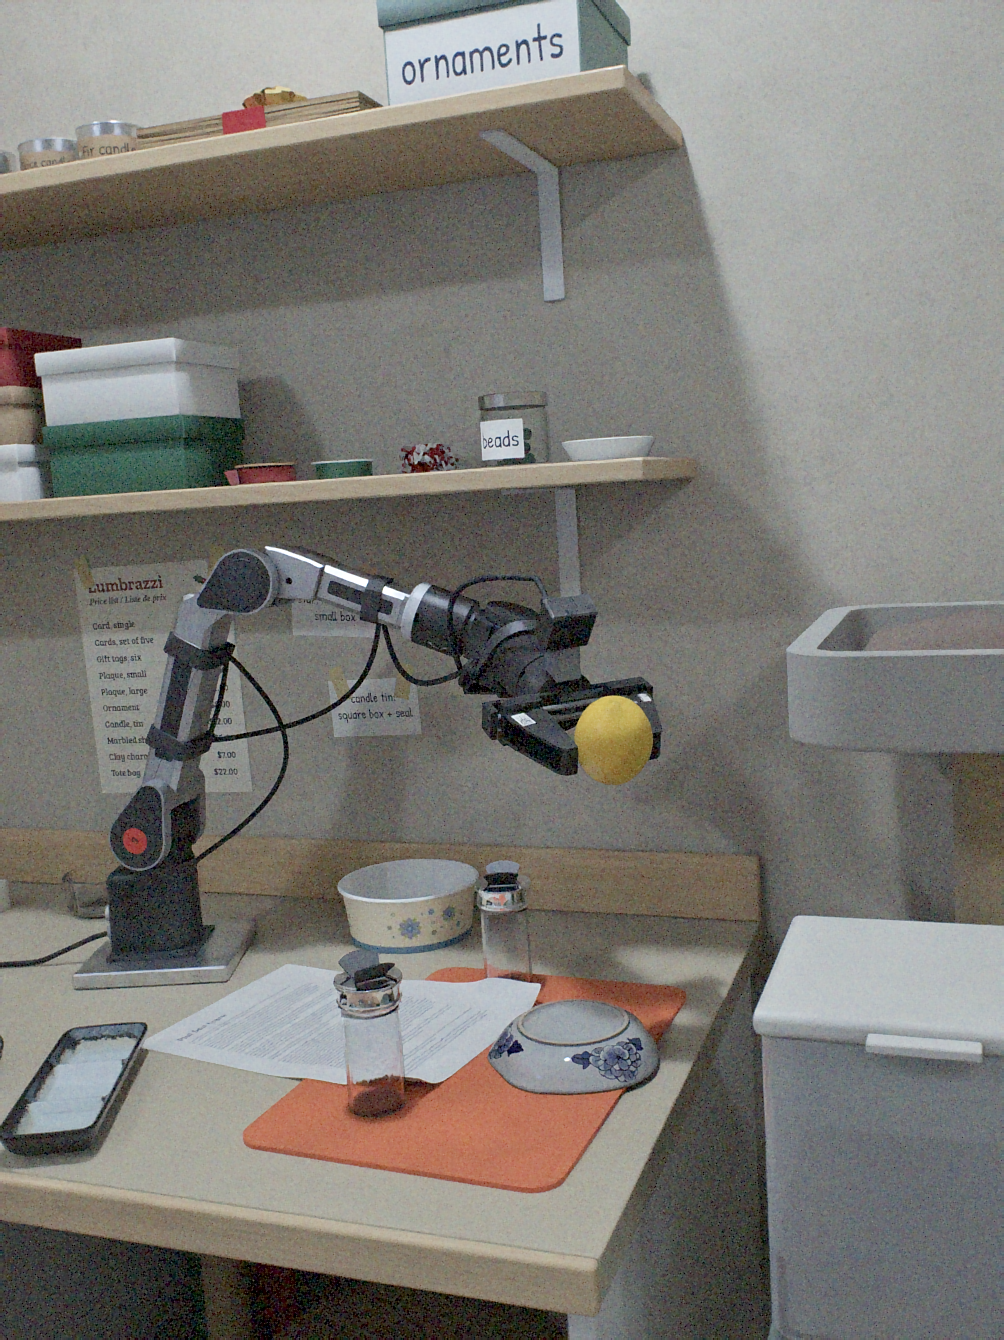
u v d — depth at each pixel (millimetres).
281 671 1519
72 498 1320
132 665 1586
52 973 1334
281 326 1455
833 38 1220
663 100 1280
